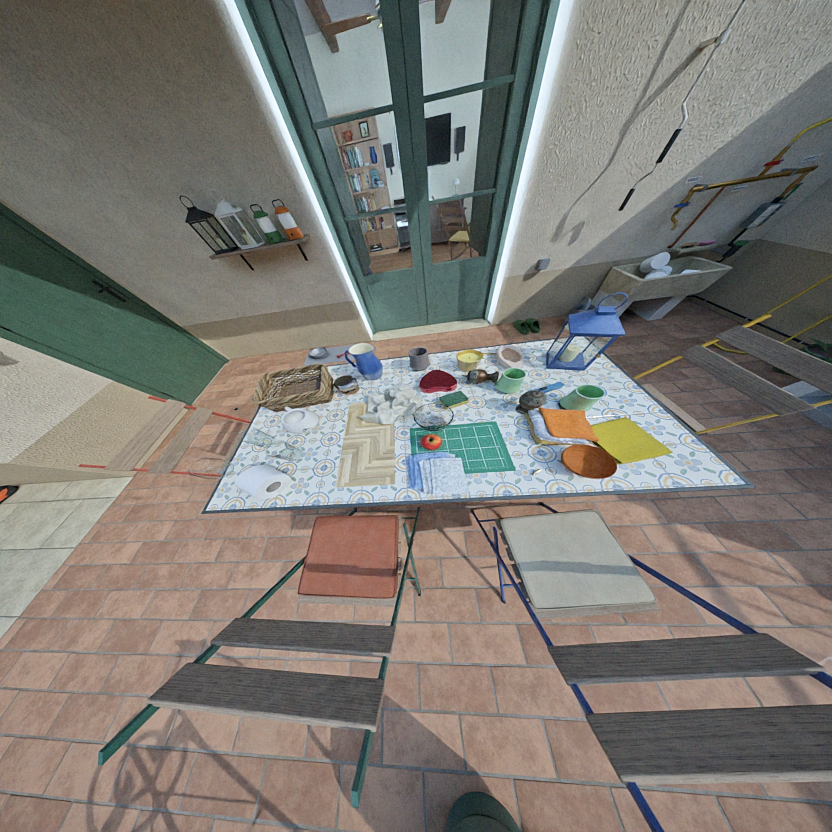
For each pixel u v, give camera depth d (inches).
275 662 34.85
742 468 43.36
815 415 47.08
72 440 54.36
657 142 45.81
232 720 31.62
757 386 26.48
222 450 65.94
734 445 46.36
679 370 61.41
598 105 41.22
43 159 44.53
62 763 31.24
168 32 33.44
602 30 34.67
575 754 26.19
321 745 29.16
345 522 30.39
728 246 65.53
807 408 23.48
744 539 36.52
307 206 53.03
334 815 25.83
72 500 61.62
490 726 28.27
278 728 30.56
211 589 42.75
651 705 27.62
